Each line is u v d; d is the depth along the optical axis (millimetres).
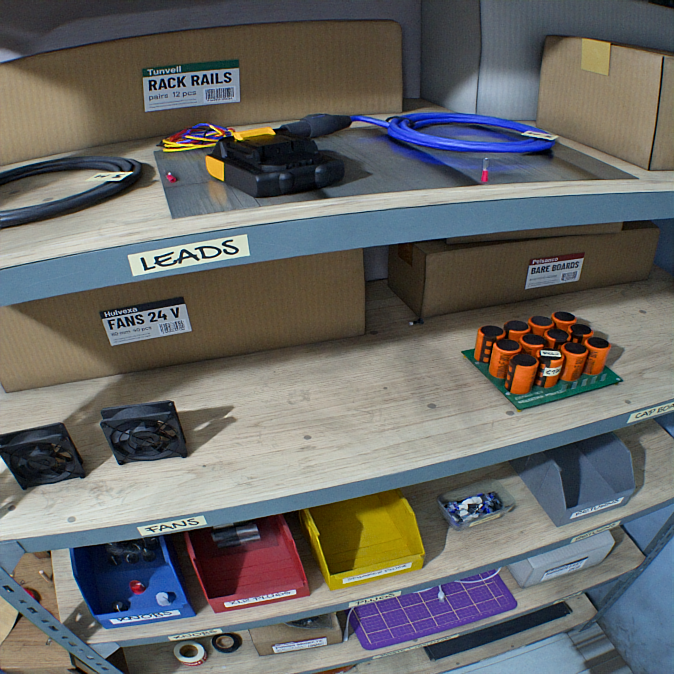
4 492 659
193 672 1127
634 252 1046
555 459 1190
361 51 688
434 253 908
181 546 1018
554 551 1287
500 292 1002
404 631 1235
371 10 771
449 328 962
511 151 572
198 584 947
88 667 937
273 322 882
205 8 703
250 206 458
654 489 1105
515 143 587
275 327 889
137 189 512
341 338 938
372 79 721
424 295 954
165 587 933
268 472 705
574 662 1565
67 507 646
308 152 493
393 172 528
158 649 1176
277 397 823
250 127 703
